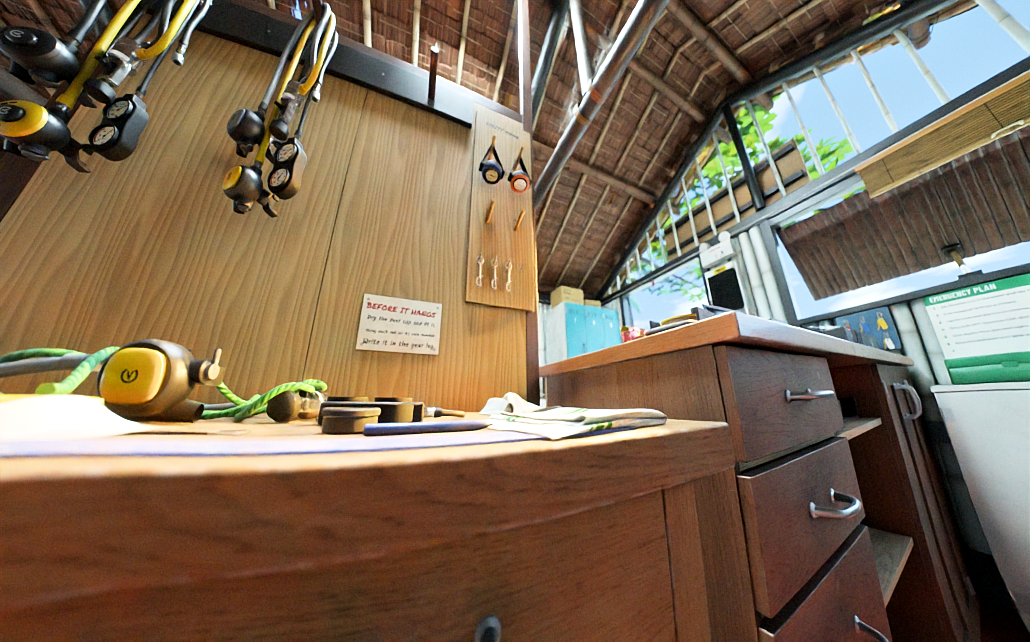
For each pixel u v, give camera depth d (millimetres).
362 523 128
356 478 132
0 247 376
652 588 232
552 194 2593
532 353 799
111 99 421
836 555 377
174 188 512
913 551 644
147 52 446
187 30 525
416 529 138
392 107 802
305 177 640
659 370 449
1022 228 1020
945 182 1115
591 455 196
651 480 215
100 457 107
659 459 225
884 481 720
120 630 102
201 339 479
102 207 449
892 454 712
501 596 179
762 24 1585
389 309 649
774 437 354
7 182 396
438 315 700
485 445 188
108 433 158
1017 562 712
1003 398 761
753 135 4682
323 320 584
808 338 440
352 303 619
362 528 128
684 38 1834
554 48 1653
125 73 436
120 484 94
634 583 226
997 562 739
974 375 831
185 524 100
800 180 1655
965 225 1134
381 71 794
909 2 1132
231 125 489
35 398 146
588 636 197
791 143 1712
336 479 128
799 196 1595
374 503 133
